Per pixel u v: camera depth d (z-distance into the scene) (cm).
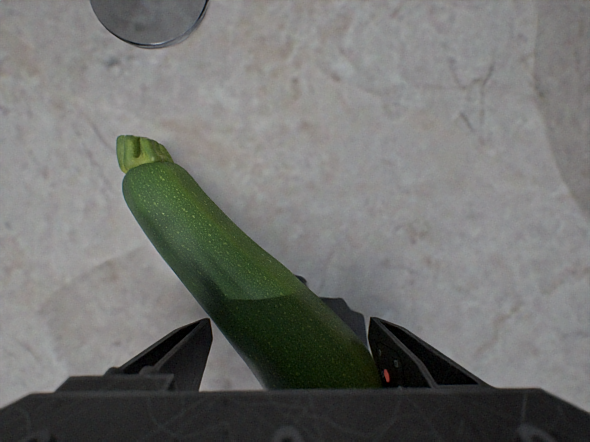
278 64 12.8
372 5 12.9
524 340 13.6
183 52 12.6
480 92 13.2
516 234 13.4
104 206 12.6
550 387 13.7
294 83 12.8
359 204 13.1
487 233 13.4
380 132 13.0
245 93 12.7
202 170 12.7
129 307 12.8
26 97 12.4
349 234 13.1
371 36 12.9
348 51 12.9
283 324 8.6
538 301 13.6
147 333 12.8
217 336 13.0
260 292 8.9
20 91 12.3
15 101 12.3
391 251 13.2
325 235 13.1
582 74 13.4
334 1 12.8
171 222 9.1
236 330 8.7
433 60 13.1
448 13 13.0
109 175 12.6
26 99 12.4
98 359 12.8
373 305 13.2
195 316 12.9
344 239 13.1
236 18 12.6
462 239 13.3
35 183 12.5
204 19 12.6
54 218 12.5
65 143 12.5
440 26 13.0
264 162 12.9
